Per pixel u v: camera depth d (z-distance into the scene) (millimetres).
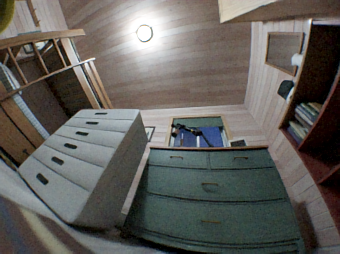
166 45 1912
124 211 1061
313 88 472
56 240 154
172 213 637
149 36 1850
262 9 498
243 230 422
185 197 710
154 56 2090
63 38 1190
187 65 2031
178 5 1466
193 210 619
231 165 799
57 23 1809
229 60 1744
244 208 520
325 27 259
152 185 849
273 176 592
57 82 1738
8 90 691
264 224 395
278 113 1048
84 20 1916
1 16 224
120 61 2324
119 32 1954
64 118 2136
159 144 1838
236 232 428
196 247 438
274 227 355
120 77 2562
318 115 369
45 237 137
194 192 721
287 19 636
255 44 1345
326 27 256
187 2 1405
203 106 2448
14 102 729
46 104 1772
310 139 448
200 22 1539
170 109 2658
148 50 2048
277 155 1031
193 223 551
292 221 325
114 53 2243
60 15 1831
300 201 548
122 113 963
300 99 554
